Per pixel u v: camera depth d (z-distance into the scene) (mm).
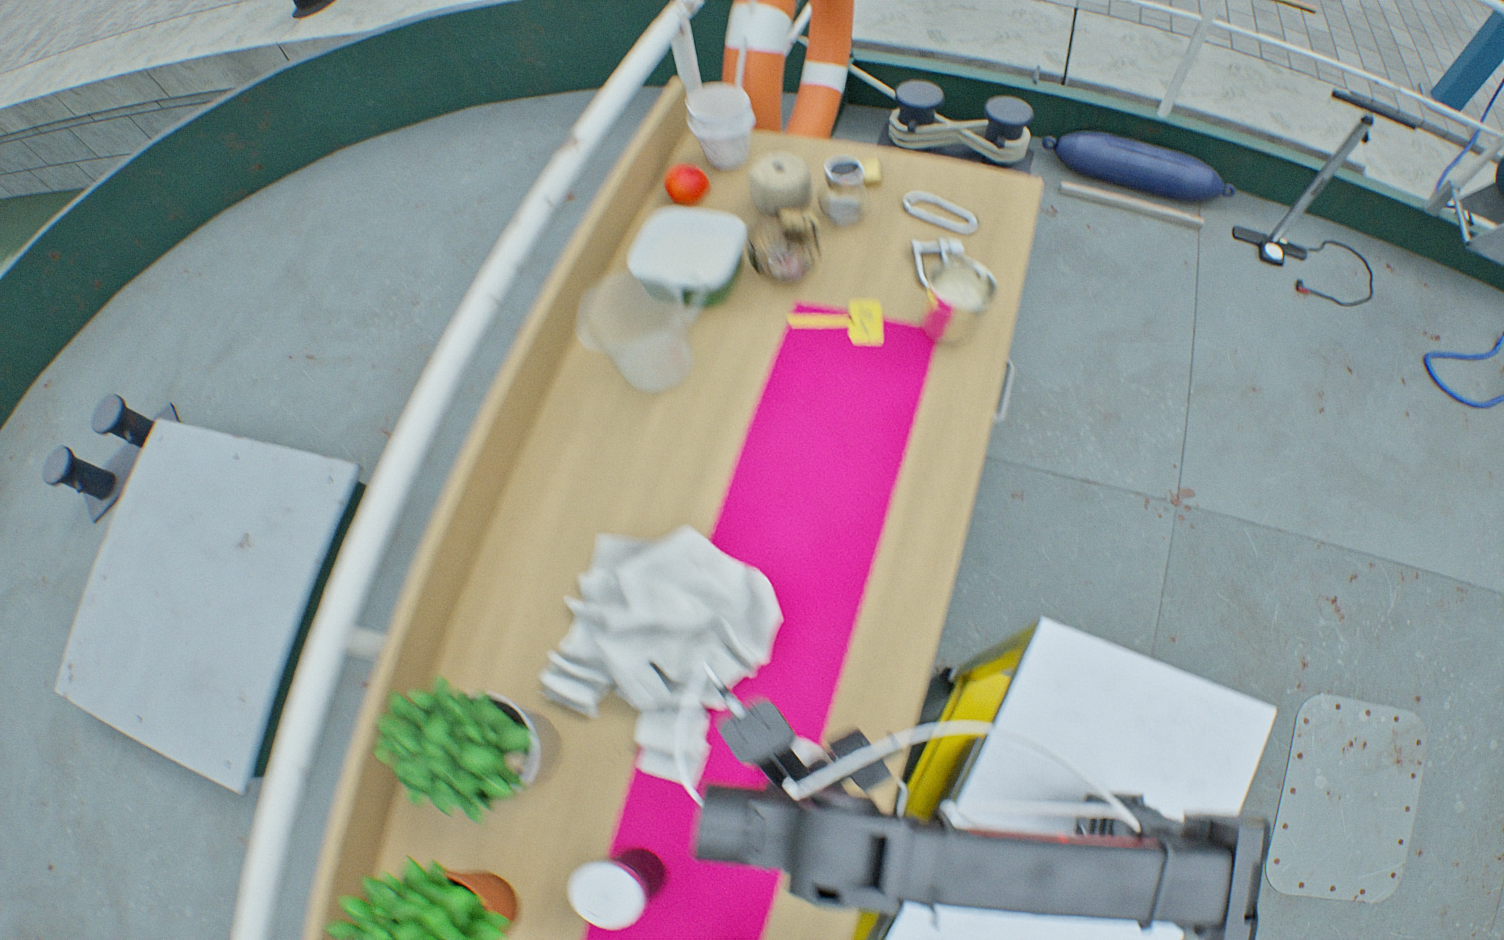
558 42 1847
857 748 607
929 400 824
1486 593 1613
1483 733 1516
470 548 757
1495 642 1578
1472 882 1415
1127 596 1618
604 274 865
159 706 1359
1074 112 1847
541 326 763
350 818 627
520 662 748
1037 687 845
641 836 699
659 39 833
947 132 1866
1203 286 1844
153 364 1824
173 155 1669
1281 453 1712
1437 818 1465
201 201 1893
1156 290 1837
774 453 804
